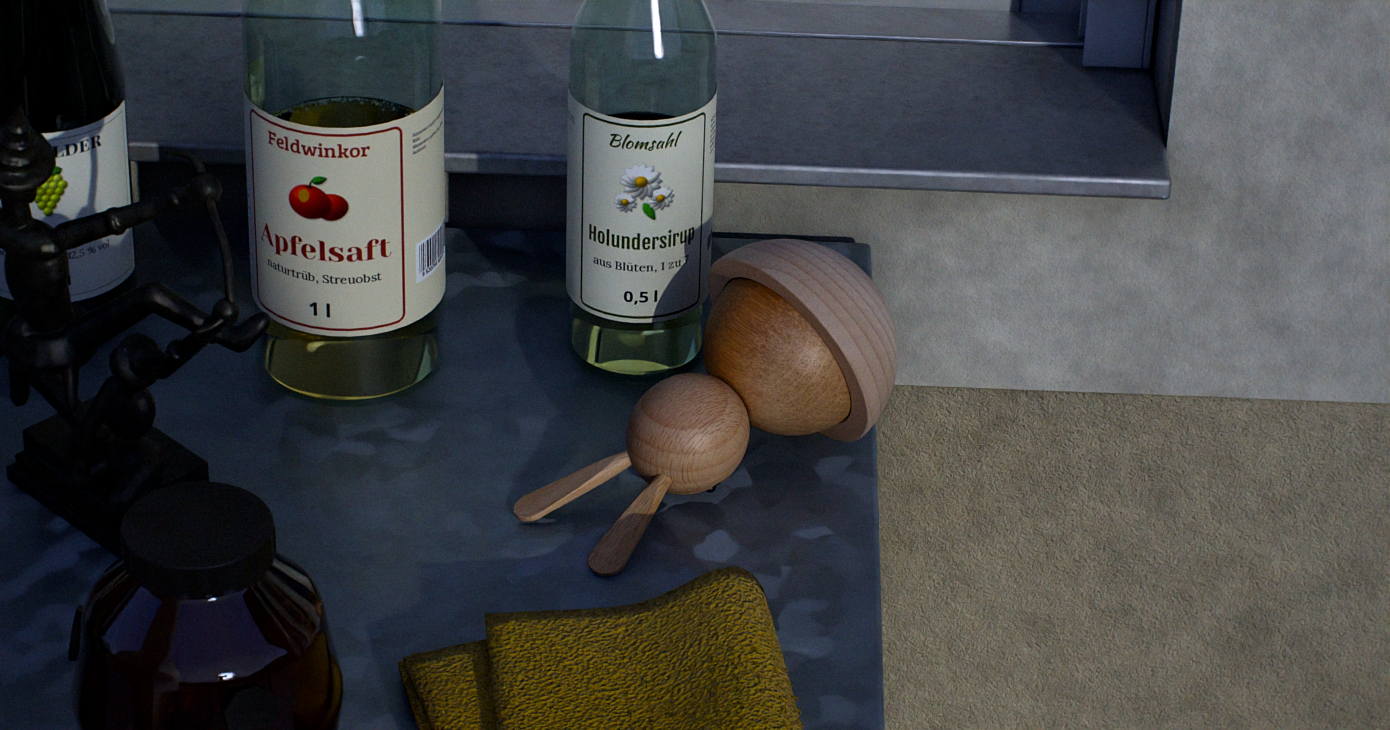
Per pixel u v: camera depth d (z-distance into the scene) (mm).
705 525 1533
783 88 1759
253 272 1592
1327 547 1846
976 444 1818
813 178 1697
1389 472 1820
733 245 1732
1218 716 1907
